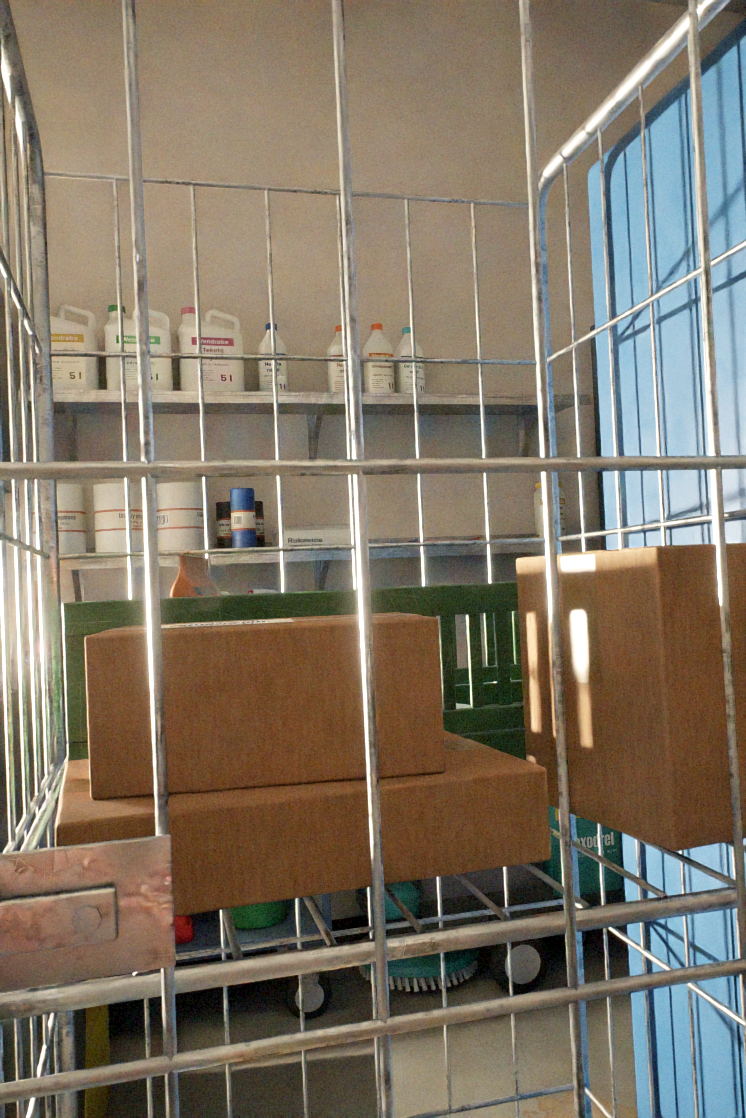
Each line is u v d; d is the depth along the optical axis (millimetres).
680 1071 1225
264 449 2922
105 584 2785
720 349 1080
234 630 569
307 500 2950
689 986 1032
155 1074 397
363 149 3042
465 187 3128
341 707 576
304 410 2889
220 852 526
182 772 562
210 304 2896
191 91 2907
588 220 3241
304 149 2992
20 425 2741
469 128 3140
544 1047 2225
